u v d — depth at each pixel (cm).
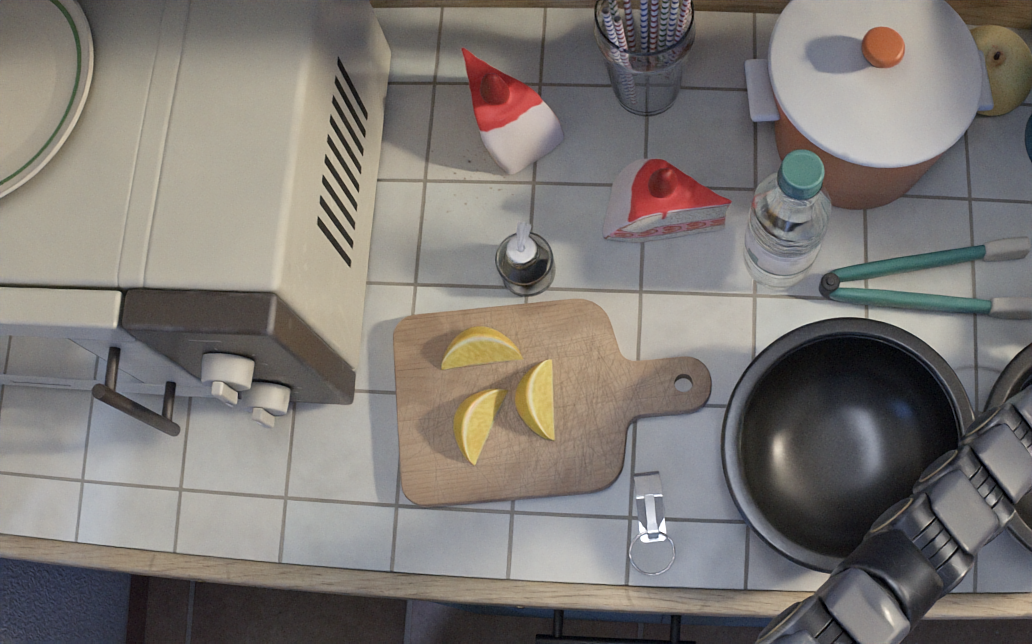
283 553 109.7
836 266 111.6
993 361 107.8
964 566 68.6
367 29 109.6
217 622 198.4
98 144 92.2
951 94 98.0
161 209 90.1
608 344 110.0
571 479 107.2
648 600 105.4
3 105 93.1
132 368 101.9
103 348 95.2
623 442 107.6
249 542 110.3
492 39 121.0
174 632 198.6
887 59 95.8
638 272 113.3
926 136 97.3
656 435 109.2
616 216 111.0
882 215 112.4
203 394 110.9
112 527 111.8
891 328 100.7
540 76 119.4
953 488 71.0
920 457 103.2
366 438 111.8
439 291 114.7
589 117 117.8
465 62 113.7
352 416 112.4
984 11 113.5
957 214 111.7
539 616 178.6
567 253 114.4
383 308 114.8
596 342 110.1
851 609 63.9
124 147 91.8
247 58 92.7
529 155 115.5
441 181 117.5
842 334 101.2
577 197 115.8
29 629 159.3
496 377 110.2
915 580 66.1
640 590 105.7
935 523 69.3
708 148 115.8
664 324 111.8
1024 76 107.5
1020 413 76.6
